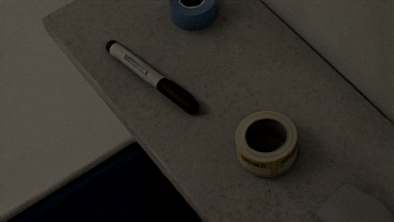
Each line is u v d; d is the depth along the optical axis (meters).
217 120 0.913
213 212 0.848
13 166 1.351
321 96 0.919
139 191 1.514
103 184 1.434
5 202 1.313
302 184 0.858
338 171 0.863
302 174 0.865
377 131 0.887
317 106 0.912
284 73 0.942
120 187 1.470
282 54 0.958
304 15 0.939
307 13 0.931
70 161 1.347
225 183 0.867
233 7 1.006
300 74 0.939
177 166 0.884
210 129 0.907
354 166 0.864
